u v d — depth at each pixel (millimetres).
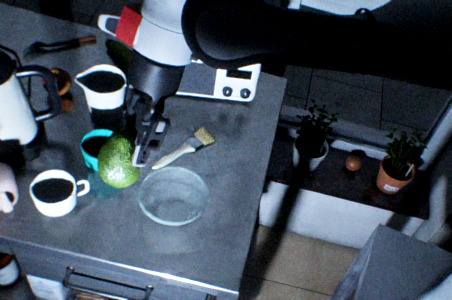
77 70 1413
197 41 603
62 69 1325
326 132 1904
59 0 1761
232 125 1404
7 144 1169
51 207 1089
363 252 1393
